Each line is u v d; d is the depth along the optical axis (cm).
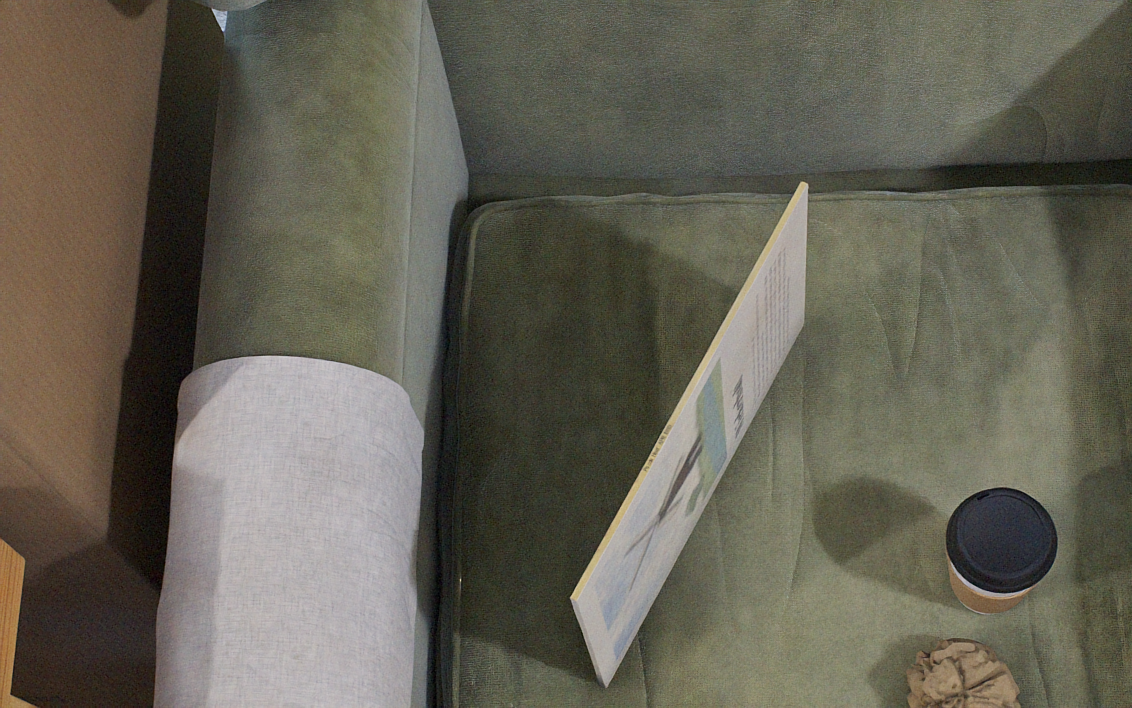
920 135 153.8
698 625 133.9
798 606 134.0
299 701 115.2
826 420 138.5
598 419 139.9
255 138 129.8
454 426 142.6
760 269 119.9
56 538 128.7
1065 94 149.6
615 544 115.9
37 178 117.2
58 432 120.0
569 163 158.8
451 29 146.1
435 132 145.5
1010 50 145.2
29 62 116.3
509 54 147.9
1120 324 139.5
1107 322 139.5
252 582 117.2
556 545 136.7
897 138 154.4
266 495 119.4
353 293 126.4
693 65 147.3
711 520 136.5
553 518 137.6
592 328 142.6
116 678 163.5
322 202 127.6
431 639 140.0
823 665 132.4
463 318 144.5
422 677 135.7
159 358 140.9
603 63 147.9
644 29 143.9
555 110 153.1
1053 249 142.3
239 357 124.0
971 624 132.5
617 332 142.2
